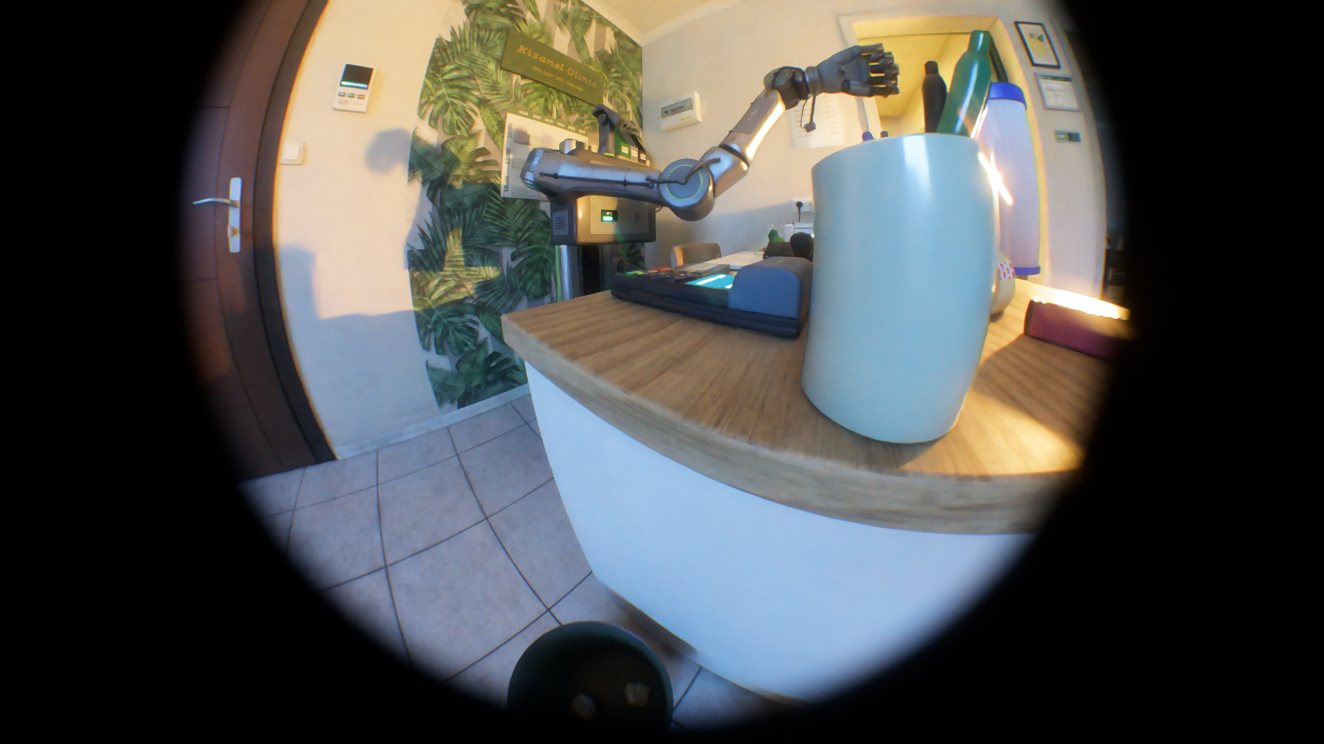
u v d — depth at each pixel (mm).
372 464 364
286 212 279
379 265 572
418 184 682
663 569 100
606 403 98
